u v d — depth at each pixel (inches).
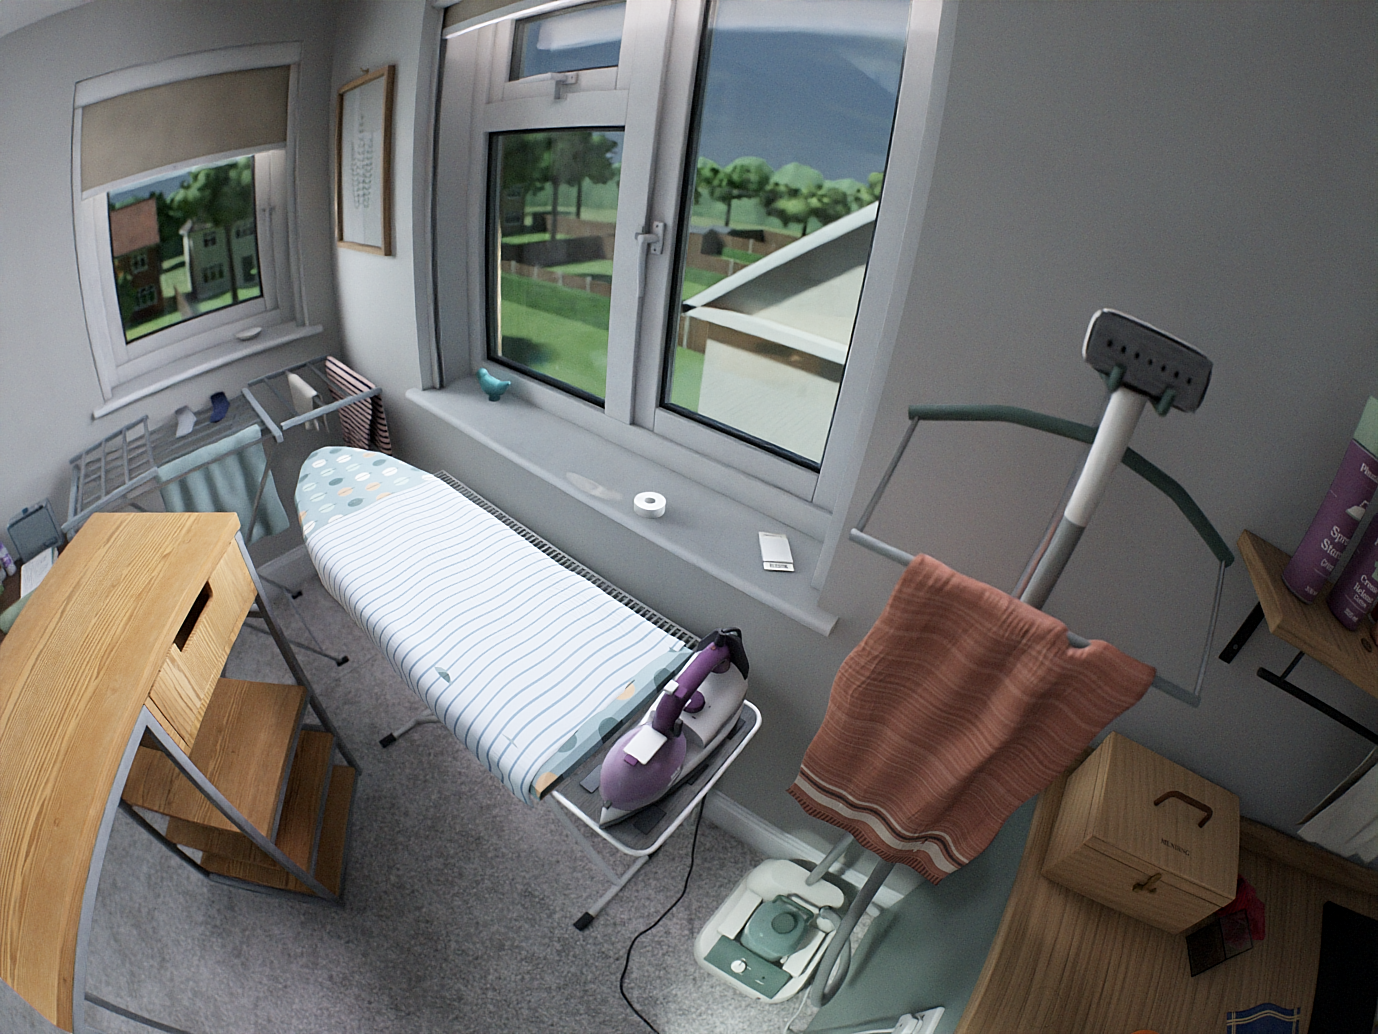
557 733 28.26
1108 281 19.24
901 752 21.51
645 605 45.99
